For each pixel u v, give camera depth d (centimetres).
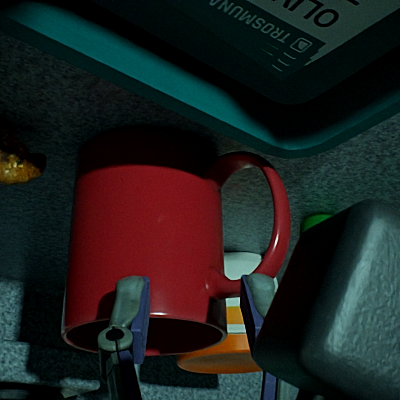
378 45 22.9
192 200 27.2
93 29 19.9
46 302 50.2
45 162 28.5
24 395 37.2
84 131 28.6
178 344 30.6
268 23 20.9
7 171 26.8
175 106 22.2
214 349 39.9
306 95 25.6
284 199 26.0
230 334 40.1
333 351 6.3
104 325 30.4
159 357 55.9
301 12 20.4
